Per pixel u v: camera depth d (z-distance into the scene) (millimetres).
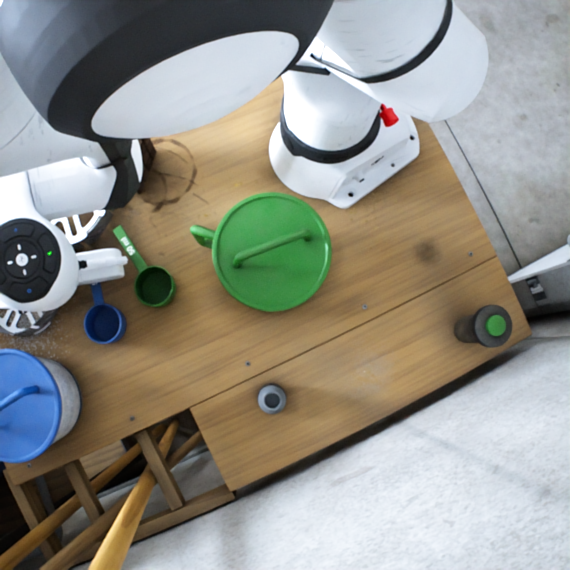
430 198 762
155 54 116
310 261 623
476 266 756
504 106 1707
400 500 450
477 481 404
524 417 490
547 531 274
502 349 744
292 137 618
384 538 386
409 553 341
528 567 250
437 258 753
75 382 695
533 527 288
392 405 728
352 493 534
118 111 135
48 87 122
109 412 709
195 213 743
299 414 721
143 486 637
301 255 623
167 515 717
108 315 719
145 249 734
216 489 747
